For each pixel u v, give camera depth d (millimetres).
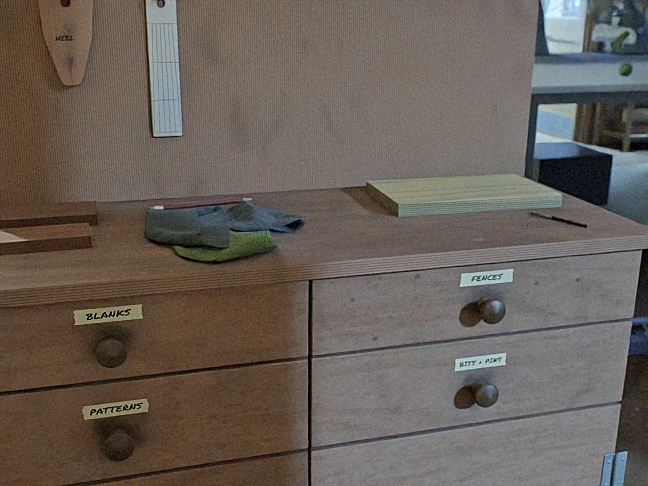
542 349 980
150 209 1028
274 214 1010
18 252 864
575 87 3067
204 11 1050
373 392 928
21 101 1019
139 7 1026
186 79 1069
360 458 950
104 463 857
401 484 979
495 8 1165
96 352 792
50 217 958
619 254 970
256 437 901
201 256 840
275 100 1112
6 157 1034
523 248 910
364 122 1159
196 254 846
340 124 1150
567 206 1084
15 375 800
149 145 1081
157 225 909
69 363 813
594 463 1060
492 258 903
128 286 791
